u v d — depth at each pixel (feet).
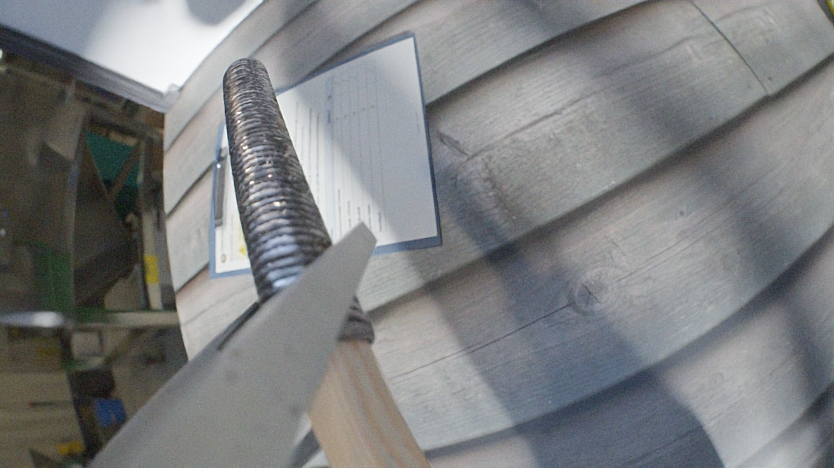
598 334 0.695
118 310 2.920
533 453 0.708
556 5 0.813
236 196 0.309
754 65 0.532
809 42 0.383
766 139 0.527
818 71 0.382
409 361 0.871
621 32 0.727
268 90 0.406
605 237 0.716
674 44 0.657
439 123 0.920
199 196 1.368
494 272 0.814
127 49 1.224
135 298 6.659
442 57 0.944
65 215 2.547
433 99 0.937
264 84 0.407
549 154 0.790
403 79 0.973
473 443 0.772
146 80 1.498
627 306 0.675
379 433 0.193
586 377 0.690
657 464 0.567
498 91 0.861
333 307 0.176
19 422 3.718
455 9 0.949
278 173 0.299
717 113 0.602
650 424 0.601
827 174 0.404
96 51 1.074
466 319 0.826
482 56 0.892
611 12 0.741
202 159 1.403
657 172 0.673
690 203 0.631
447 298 0.853
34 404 4.526
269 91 0.407
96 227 3.530
